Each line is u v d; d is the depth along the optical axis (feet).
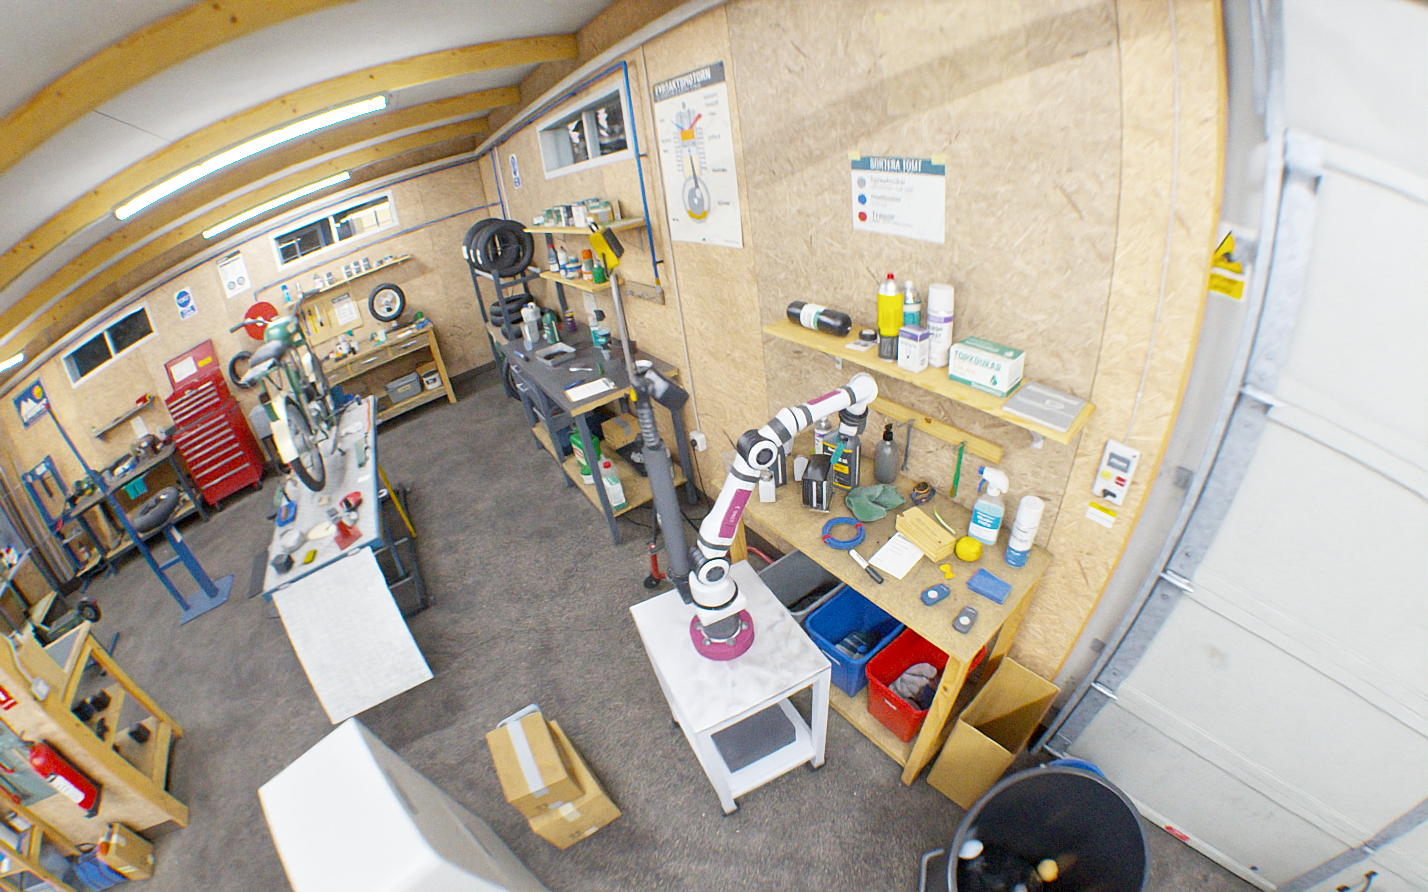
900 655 5.317
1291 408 1.869
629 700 6.361
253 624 7.501
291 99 4.502
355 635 5.621
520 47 6.287
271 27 2.585
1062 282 3.041
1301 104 1.168
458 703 6.312
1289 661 2.083
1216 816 2.682
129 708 4.859
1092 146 2.397
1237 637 2.511
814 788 5.027
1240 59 1.351
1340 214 1.220
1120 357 2.876
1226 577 2.553
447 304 16.280
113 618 7.032
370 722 5.880
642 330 9.080
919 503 4.771
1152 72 1.805
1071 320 3.102
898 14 2.939
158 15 1.239
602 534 9.483
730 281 6.343
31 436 6.199
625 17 5.501
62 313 5.544
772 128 4.608
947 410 4.431
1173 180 2.056
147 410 9.870
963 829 2.651
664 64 5.392
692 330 7.627
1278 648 2.175
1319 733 1.767
